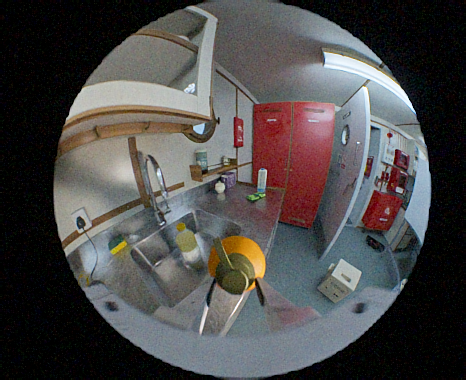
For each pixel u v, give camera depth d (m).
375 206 1.011
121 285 0.143
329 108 0.885
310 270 0.947
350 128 0.726
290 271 0.985
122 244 0.280
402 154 0.513
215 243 0.074
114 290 0.109
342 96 0.761
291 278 0.903
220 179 1.003
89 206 0.183
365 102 0.375
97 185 0.220
